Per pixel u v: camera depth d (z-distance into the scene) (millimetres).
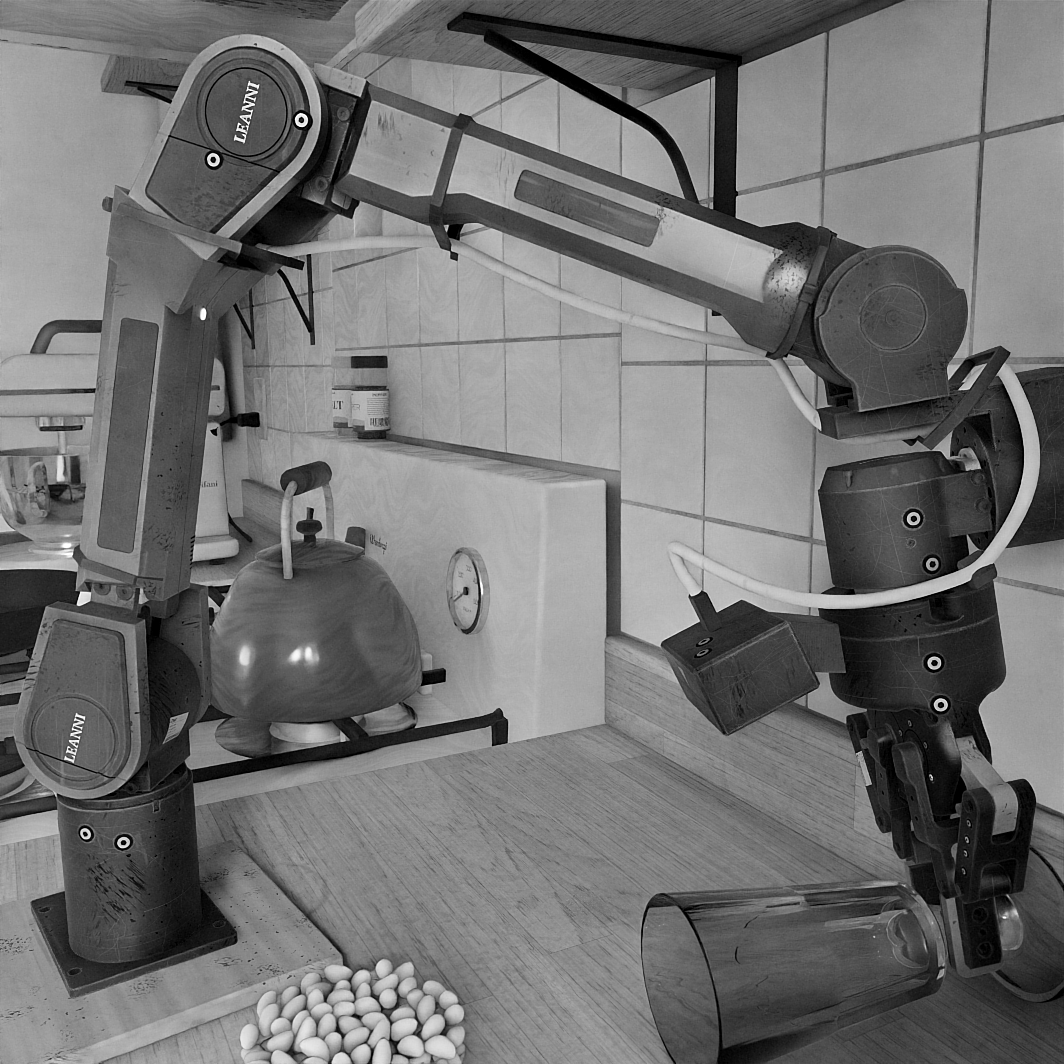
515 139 432
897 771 456
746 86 663
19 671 1046
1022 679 518
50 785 476
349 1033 390
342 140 436
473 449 1102
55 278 2627
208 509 1589
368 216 1314
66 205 2616
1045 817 507
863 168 583
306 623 852
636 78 721
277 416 1815
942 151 535
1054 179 481
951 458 459
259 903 560
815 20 602
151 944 502
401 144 431
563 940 539
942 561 432
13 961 508
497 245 998
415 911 569
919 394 416
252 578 880
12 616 1051
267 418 1881
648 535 807
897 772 456
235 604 879
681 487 763
